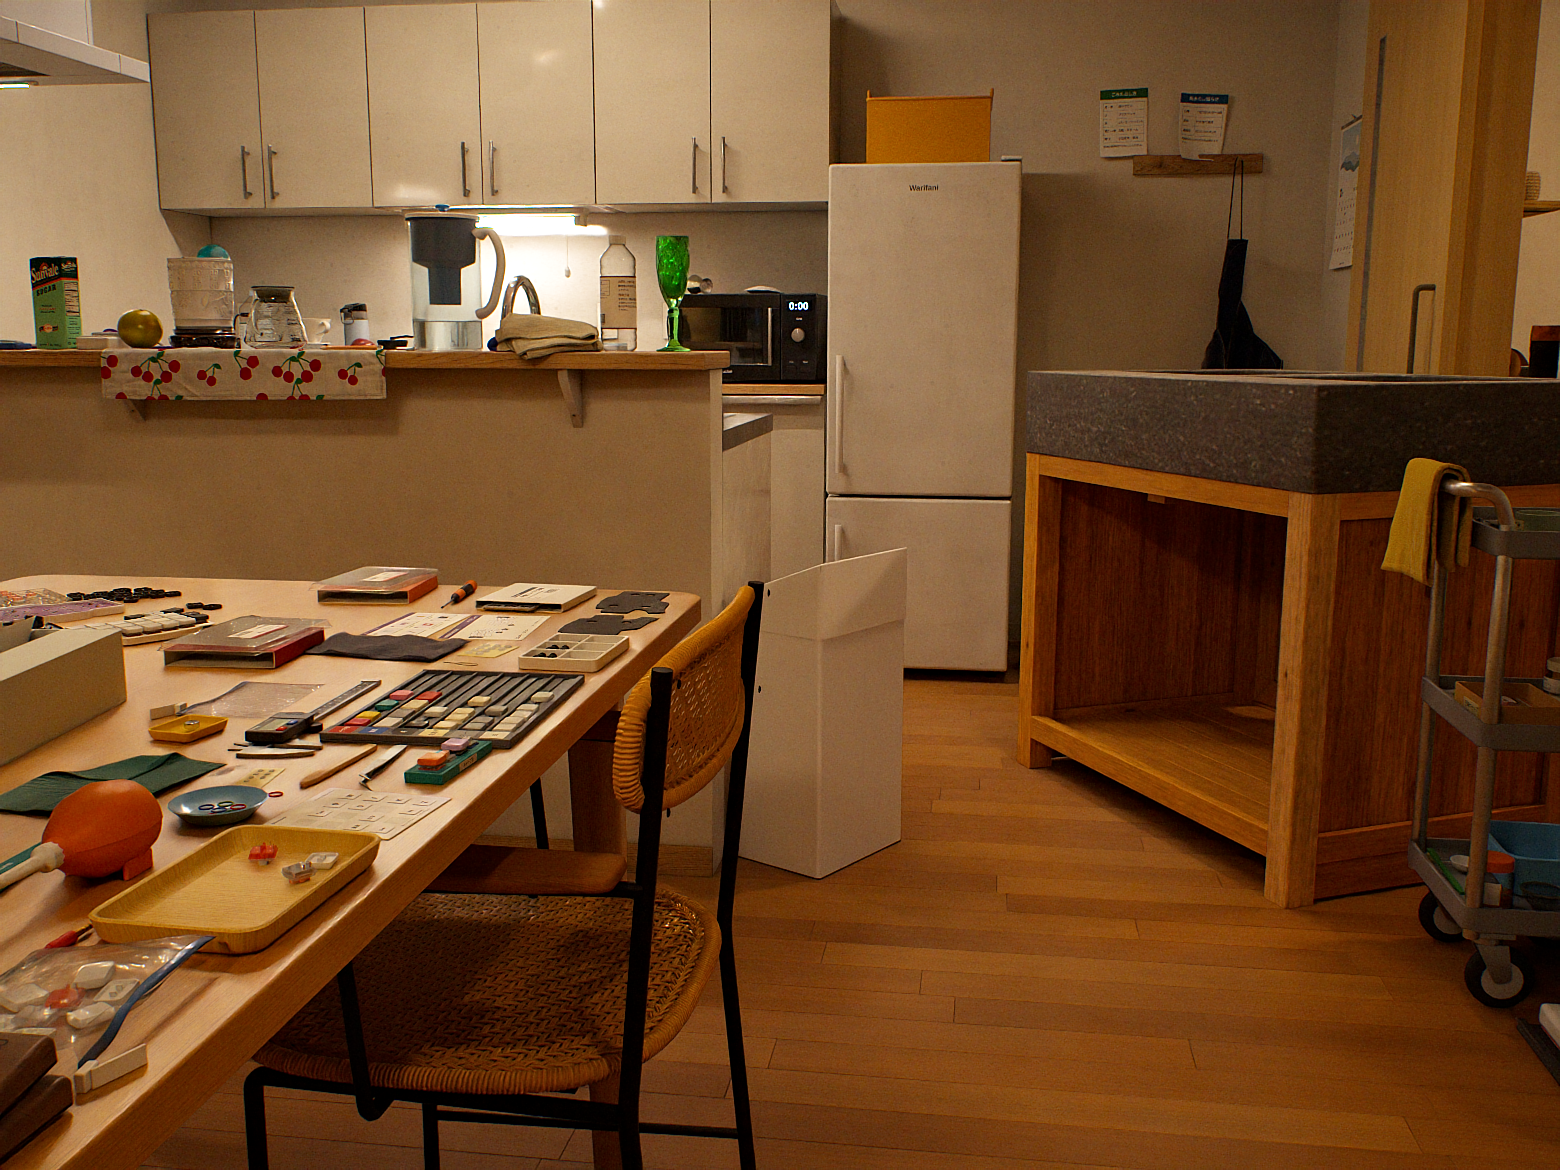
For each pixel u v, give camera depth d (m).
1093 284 4.733
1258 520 3.615
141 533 2.855
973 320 4.174
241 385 2.655
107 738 1.126
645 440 2.674
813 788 2.761
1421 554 2.211
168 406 2.801
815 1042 2.144
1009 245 4.123
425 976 1.385
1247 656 3.673
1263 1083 2.028
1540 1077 2.046
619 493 2.699
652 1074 2.050
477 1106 1.218
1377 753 2.679
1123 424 3.034
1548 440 2.670
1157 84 4.600
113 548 2.869
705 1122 1.925
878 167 4.139
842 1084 2.023
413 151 4.662
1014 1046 2.133
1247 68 4.553
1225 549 3.636
